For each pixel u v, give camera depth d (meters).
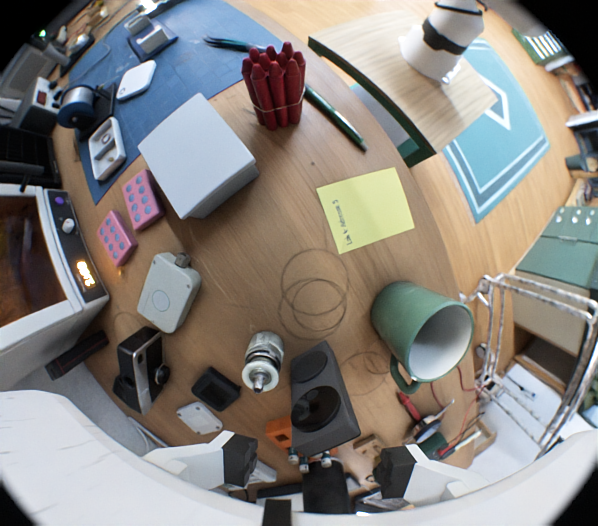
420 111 0.330
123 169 0.200
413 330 0.147
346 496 0.205
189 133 0.150
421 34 0.199
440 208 0.938
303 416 0.147
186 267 0.221
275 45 0.167
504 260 0.995
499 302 1.057
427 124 0.337
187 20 0.140
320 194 0.214
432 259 0.230
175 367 0.258
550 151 0.761
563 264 0.561
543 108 0.632
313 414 0.143
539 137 0.744
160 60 0.162
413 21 0.243
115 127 0.173
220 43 0.158
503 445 0.696
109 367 0.263
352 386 0.264
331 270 0.232
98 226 0.216
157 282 0.206
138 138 0.192
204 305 0.239
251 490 0.337
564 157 0.738
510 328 1.108
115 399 0.280
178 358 0.254
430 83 0.308
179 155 0.155
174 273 0.204
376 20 0.258
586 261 0.389
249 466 0.063
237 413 0.274
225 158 0.157
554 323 0.635
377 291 0.237
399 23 0.254
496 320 1.086
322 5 0.616
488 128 0.800
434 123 0.335
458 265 1.001
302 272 0.232
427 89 0.313
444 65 0.243
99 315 0.243
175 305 0.211
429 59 0.249
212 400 0.248
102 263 0.226
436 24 0.144
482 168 0.870
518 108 0.707
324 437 0.123
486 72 0.661
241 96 0.188
